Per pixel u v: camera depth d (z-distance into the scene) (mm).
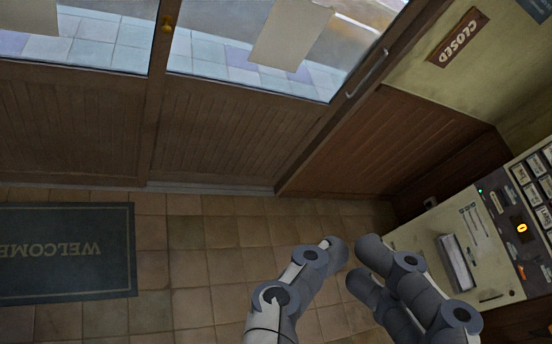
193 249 1542
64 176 1327
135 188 1557
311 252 146
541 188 1184
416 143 1717
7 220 1176
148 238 1461
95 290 1225
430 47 1068
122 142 1235
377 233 2211
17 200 1242
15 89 861
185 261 1488
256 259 1672
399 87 1249
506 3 915
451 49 1055
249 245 1698
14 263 1112
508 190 1324
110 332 1173
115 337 1174
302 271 133
